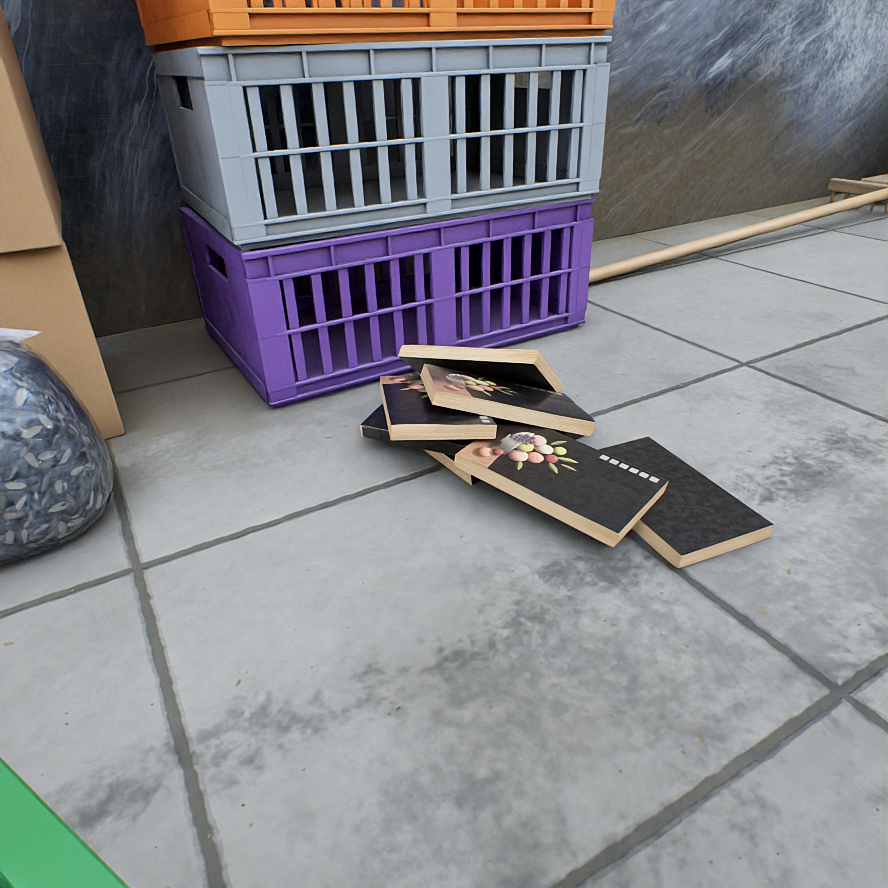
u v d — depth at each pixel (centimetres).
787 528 60.8
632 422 78.8
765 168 172.0
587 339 101.8
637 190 153.5
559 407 71.7
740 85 155.7
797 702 44.7
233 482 70.3
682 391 85.5
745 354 95.1
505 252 92.5
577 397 85.0
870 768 40.5
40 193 64.1
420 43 74.2
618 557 58.0
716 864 36.0
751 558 57.4
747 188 171.8
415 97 109.3
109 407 77.6
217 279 90.8
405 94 76.1
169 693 47.0
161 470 72.8
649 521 59.5
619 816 38.5
